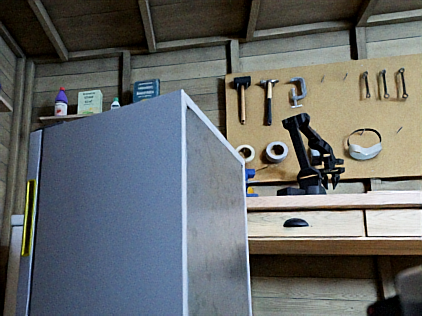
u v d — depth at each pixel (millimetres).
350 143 2367
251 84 2569
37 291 966
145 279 815
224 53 2726
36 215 1029
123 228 869
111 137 939
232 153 1149
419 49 2475
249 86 2568
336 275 2287
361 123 2380
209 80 2705
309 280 2309
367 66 2447
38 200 1041
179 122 847
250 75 2583
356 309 2232
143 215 849
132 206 868
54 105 2908
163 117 872
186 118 869
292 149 2425
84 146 980
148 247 827
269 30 2645
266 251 2165
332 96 2448
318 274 2306
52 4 2484
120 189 895
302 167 1960
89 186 946
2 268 2603
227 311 975
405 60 2410
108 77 2868
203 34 2706
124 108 936
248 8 2478
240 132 2513
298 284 2315
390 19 2502
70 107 2877
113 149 929
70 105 2881
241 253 1128
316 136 2040
